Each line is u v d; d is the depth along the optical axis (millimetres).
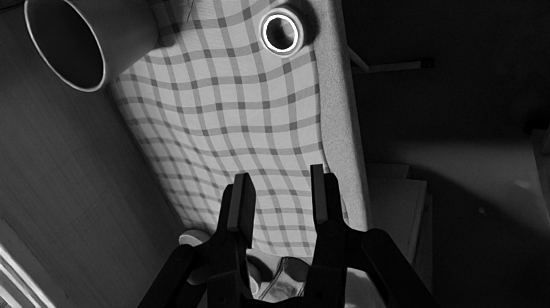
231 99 410
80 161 534
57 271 511
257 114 405
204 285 164
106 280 583
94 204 558
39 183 484
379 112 1287
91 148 549
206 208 567
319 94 352
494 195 1263
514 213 1267
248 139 434
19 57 455
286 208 475
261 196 484
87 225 549
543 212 1215
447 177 1309
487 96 1089
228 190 184
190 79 422
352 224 435
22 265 439
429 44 1082
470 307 1630
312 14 310
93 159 553
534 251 1315
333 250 141
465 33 1022
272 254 554
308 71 343
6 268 453
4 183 447
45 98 486
